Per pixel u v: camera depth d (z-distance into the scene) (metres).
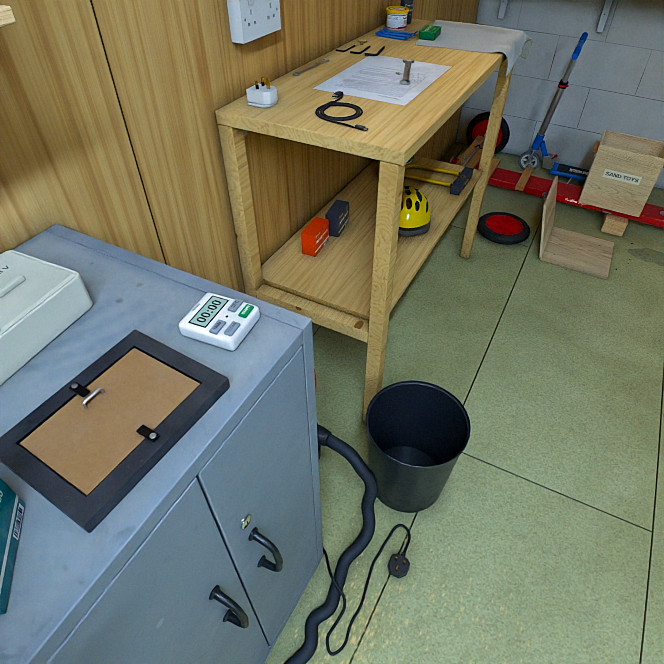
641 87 2.406
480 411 1.576
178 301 0.657
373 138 0.941
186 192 1.062
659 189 2.650
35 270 0.618
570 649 1.090
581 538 1.276
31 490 0.459
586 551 1.251
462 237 2.291
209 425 0.515
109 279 0.692
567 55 2.476
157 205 0.998
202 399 0.517
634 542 1.265
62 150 0.770
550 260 2.144
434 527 1.302
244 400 0.539
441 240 2.272
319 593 1.183
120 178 0.892
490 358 1.742
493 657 1.081
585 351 1.766
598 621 1.131
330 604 1.136
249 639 0.875
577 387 1.646
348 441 1.496
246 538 0.687
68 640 0.393
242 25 0.990
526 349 1.773
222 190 1.171
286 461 0.729
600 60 2.420
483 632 1.119
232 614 0.717
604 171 2.176
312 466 0.860
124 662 0.490
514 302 1.959
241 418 0.547
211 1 0.935
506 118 2.824
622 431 1.517
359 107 1.050
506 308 1.933
